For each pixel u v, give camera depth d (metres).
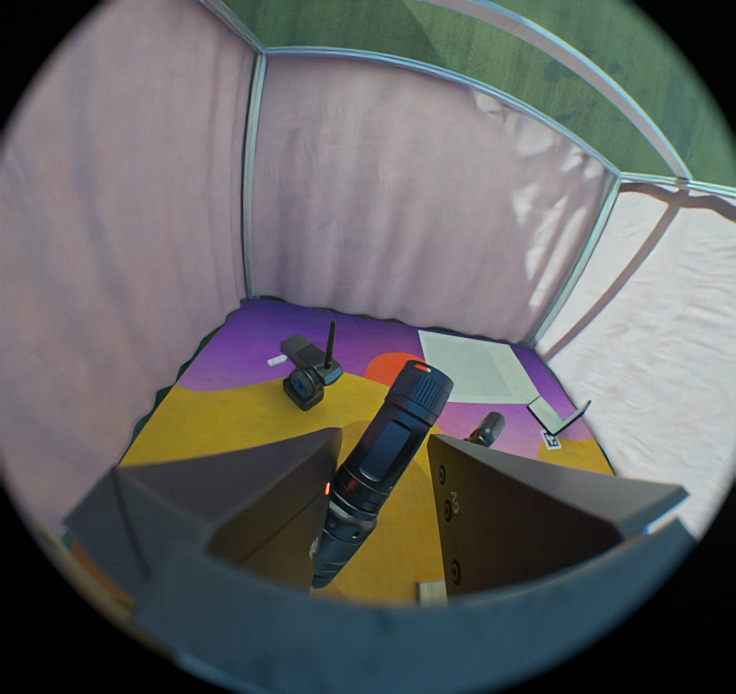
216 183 0.418
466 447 0.062
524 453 0.385
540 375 0.646
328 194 0.553
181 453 0.266
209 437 0.311
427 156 0.487
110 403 0.214
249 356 0.506
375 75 0.379
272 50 0.312
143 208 0.240
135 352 0.281
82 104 0.080
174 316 0.374
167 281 0.340
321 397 0.443
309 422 0.399
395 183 0.541
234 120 0.376
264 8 0.279
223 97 0.310
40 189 0.076
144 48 0.105
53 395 0.112
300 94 0.409
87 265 0.168
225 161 0.410
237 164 0.471
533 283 0.670
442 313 0.771
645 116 0.152
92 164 0.128
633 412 0.320
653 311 0.318
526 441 0.414
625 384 0.370
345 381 0.511
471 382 0.576
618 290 0.444
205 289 0.482
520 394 0.555
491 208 0.557
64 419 0.121
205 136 0.314
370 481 0.073
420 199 0.556
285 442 0.055
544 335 0.747
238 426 0.350
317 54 0.331
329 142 0.475
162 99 0.186
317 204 0.567
